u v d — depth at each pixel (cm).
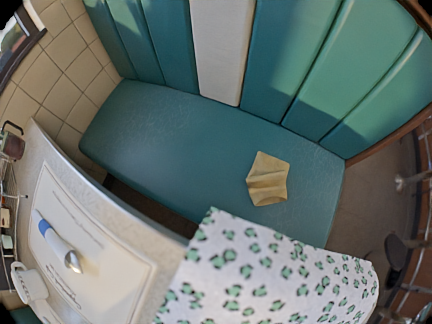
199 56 37.8
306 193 46.9
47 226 15.2
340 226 85.1
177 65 43.9
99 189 19.3
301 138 51.9
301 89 35.1
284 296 14.4
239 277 15.5
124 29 32.1
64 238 16.4
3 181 13.1
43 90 27.7
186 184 48.2
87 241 16.6
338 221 86.1
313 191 47.0
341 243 81.8
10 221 11.2
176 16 26.3
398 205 84.9
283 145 51.2
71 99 43.5
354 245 80.3
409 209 82.1
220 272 15.7
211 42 32.1
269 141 51.6
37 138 22.0
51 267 14.3
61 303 11.8
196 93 55.4
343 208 88.3
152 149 51.3
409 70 10.5
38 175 19.4
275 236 21.3
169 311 14.2
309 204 45.9
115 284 15.1
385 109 22.7
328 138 44.6
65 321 9.9
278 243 20.3
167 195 47.3
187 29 30.1
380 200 87.8
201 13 24.5
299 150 50.7
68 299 12.7
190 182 48.3
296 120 45.4
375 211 85.8
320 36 19.5
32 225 16.3
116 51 43.2
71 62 34.0
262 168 47.4
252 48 30.0
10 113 15.7
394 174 93.1
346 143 41.3
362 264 18.7
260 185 45.2
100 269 15.6
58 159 20.2
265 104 45.7
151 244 17.0
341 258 19.8
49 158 20.4
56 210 17.6
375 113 25.9
